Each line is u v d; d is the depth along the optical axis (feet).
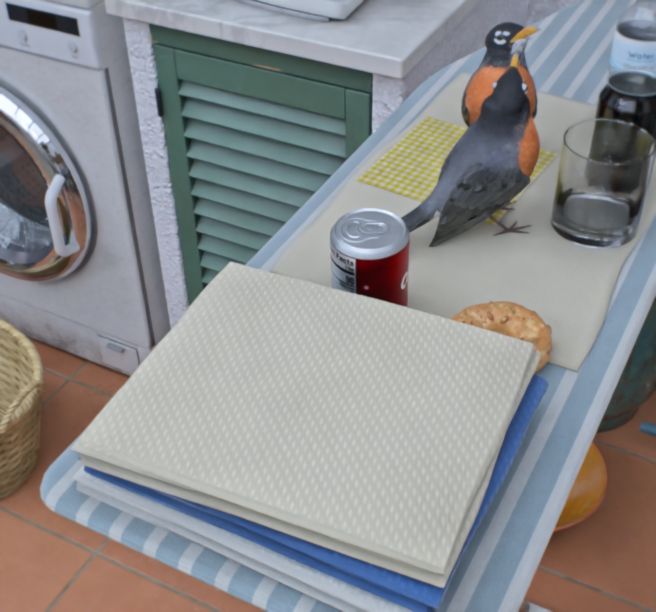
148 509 2.305
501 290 2.983
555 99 3.898
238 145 5.231
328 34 4.556
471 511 2.113
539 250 3.136
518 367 2.405
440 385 2.362
